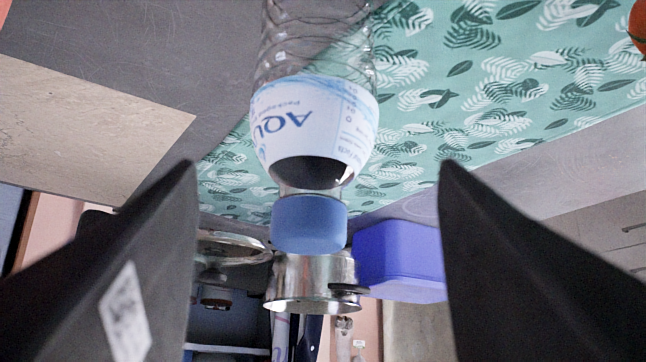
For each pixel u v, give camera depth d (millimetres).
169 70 440
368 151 220
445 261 99
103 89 469
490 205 79
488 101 470
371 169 630
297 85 204
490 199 82
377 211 786
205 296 2137
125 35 395
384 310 1927
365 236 922
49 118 526
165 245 84
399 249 1005
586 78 427
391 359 1923
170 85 463
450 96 464
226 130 545
